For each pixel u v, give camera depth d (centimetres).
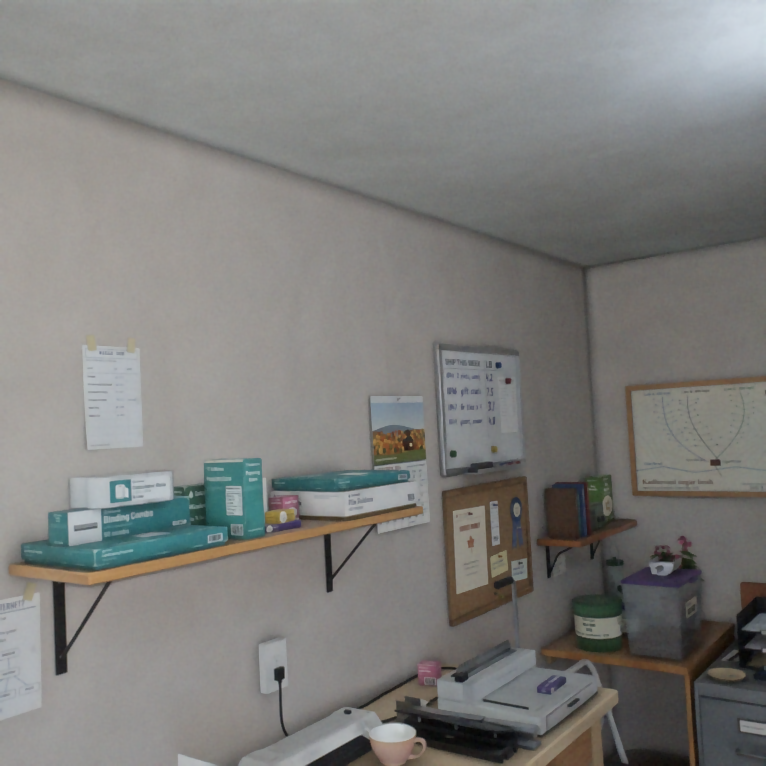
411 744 182.8
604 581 375.5
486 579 285.7
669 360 358.3
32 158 157.9
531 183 240.7
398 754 181.2
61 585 155.9
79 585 159.5
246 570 195.6
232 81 160.1
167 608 176.1
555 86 170.8
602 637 308.5
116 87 160.0
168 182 184.7
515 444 311.0
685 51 157.4
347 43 146.8
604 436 376.0
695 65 164.1
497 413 301.1
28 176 156.9
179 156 187.9
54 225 160.7
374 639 233.9
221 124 182.0
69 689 156.3
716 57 160.8
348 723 192.0
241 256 201.7
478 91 171.3
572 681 219.7
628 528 353.2
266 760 172.5
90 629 160.8
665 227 307.8
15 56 145.1
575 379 365.2
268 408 205.6
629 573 368.5
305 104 173.3
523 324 326.6
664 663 291.2
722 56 160.5
